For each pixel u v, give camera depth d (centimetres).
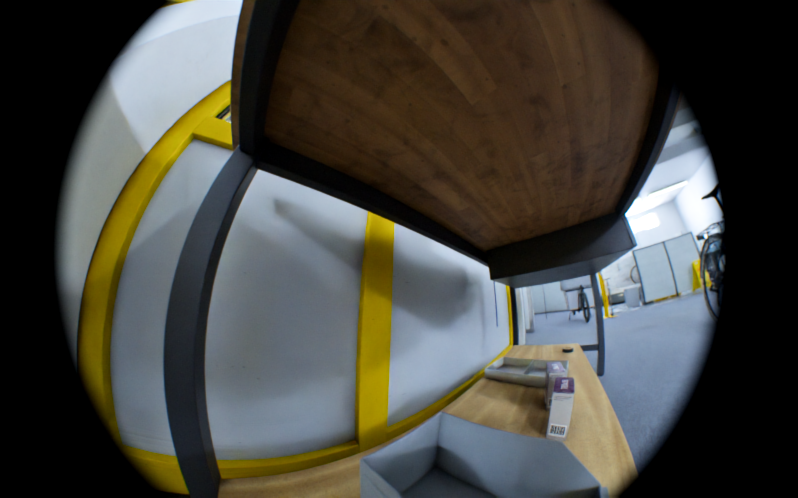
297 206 38.9
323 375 32.0
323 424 27.1
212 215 13.6
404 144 23.2
